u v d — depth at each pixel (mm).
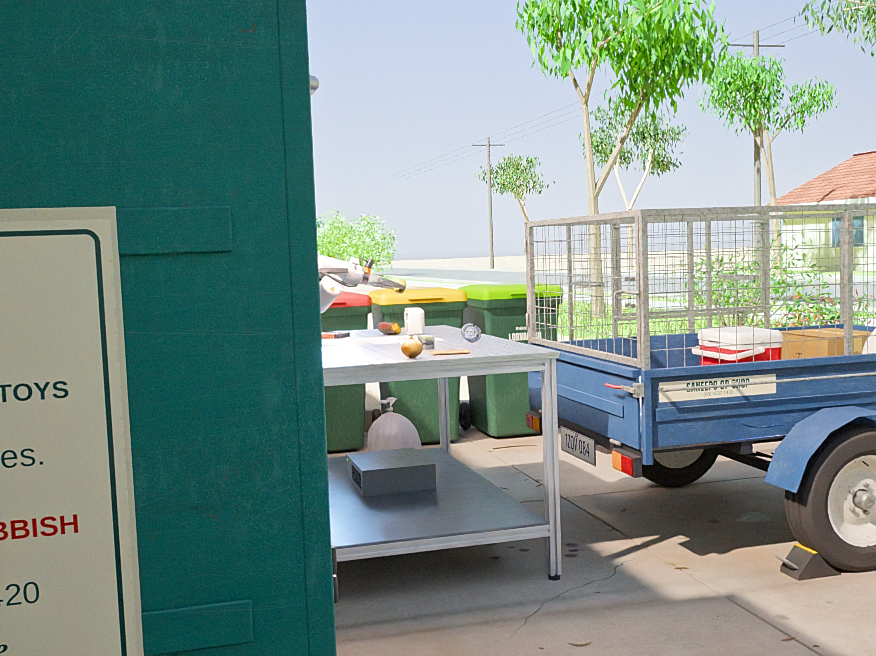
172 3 1038
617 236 6578
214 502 1086
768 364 3786
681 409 3715
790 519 3783
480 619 3430
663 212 3630
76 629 1051
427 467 4340
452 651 3165
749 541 4205
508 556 4121
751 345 4678
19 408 1021
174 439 1070
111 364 1042
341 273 4213
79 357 1033
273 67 1070
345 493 4346
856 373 3913
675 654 3079
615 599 3575
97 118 1027
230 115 1061
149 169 1044
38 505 1033
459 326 6411
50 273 1020
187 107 1049
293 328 1094
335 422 6311
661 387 3672
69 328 1028
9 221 1006
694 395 3733
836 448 3682
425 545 3662
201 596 1090
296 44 1073
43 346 1023
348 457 4589
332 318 6195
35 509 1032
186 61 1046
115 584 1059
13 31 1001
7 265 1009
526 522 3781
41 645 1043
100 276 1033
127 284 1046
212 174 1061
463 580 3842
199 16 1046
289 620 1117
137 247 1041
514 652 3139
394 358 3698
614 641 3197
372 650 3196
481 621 3411
